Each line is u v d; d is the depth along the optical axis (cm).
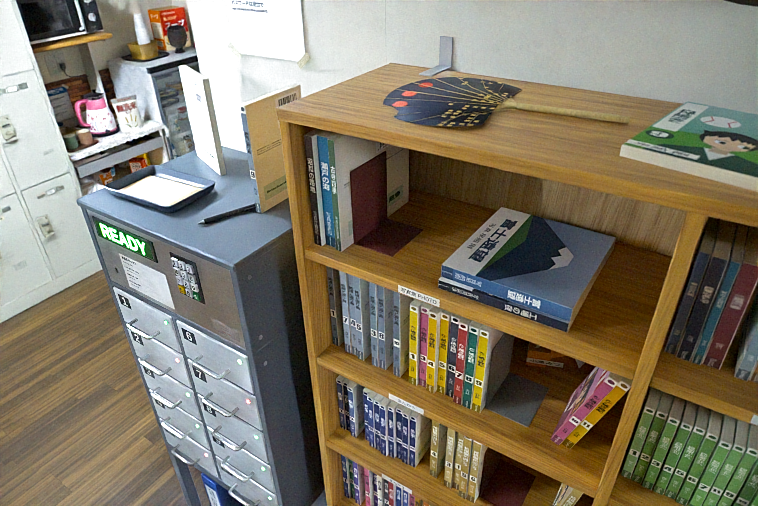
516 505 101.5
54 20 312.5
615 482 78.6
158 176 118.3
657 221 84.0
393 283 81.2
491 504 102.0
